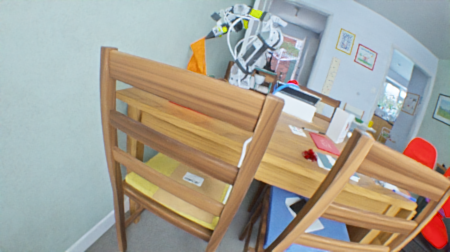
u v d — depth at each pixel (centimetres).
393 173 23.2
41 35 26.1
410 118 231.4
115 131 45.4
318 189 31.3
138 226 84.5
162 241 81.2
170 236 85.9
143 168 43.6
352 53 212.1
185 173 71.1
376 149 23.3
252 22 163.0
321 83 238.4
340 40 212.5
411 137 202.2
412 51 171.5
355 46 207.7
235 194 34.8
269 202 71.6
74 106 44.6
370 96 217.6
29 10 19.7
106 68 35.4
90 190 59.9
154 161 72.5
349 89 226.7
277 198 71.5
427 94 174.9
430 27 108.1
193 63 95.4
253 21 162.4
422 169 20.4
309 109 95.3
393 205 41.2
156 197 54.8
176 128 59.3
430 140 158.1
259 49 77.4
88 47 42.3
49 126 36.9
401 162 22.1
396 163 22.5
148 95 63.1
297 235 34.0
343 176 26.1
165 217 54.0
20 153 27.6
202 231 51.2
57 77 35.6
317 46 423.9
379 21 182.4
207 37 89.3
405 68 305.7
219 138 50.1
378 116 393.7
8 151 23.5
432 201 21.8
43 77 31.1
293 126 78.8
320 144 64.5
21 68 23.7
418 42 161.9
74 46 37.4
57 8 27.0
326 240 33.9
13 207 23.8
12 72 21.4
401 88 409.8
